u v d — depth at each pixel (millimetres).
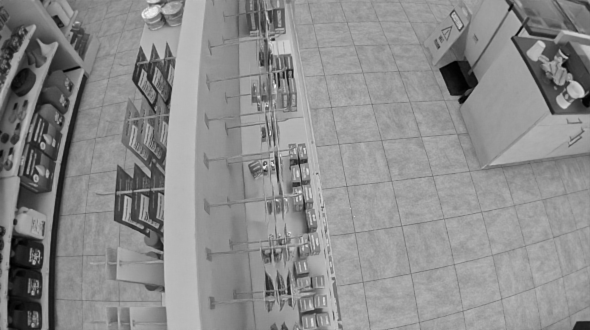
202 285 558
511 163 2174
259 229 1280
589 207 2024
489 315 1749
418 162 2169
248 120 1477
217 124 897
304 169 1265
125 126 733
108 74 2500
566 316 1699
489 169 2152
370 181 2112
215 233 726
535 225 1979
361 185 2101
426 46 2584
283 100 1402
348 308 1798
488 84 1914
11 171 1568
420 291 1830
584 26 2026
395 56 2554
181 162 613
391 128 2273
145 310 619
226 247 831
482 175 2133
